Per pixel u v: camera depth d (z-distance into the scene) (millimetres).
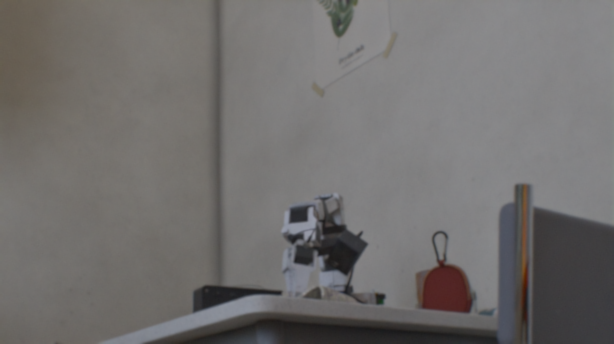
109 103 2518
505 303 982
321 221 1551
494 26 1803
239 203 2559
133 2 2643
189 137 2648
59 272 2315
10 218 2271
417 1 2015
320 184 2239
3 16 2387
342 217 1651
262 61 2555
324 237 1665
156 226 2514
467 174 1815
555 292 1017
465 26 1874
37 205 2322
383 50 2095
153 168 2552
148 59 2628
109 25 2577
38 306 2260
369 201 2068
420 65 1979
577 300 1042
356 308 1247
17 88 2364
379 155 2059
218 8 2825
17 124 2341
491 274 1726
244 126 2592
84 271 2356
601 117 1556
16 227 2274
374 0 2149
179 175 2598
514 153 1716
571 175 1595
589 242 1069
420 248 1904
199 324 1270
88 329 2324
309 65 2350
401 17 2056
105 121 2497
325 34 2305
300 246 1449
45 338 2251
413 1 2027
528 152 1687
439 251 1854
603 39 1572
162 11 2697
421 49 1983
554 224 1029
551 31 1675
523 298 973
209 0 2812
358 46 2179
